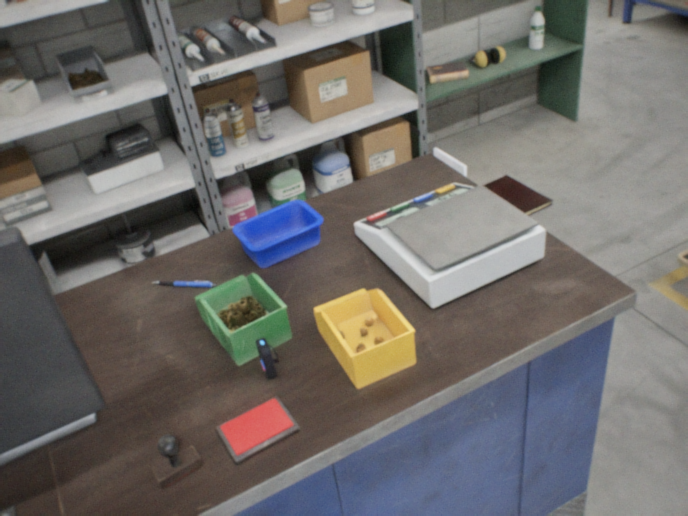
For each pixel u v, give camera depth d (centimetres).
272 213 145.4
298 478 101.5
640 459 196.1
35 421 89.5
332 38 255.7
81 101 228.5
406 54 298.3
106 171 252.7
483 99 363.5
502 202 132.0
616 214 291.9
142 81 238.5
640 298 249.0
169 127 284.7
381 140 295.7
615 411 210.4
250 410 108.1
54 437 108.7
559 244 134.5
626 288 122.1
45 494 101.2
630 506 185.0
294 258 141.1
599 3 502.9
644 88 383.8
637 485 189.7
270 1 267.2
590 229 285.6
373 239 134.8
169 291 137.1
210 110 273.5
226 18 271.0
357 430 103.9
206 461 102.5
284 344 120.9
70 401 90.5
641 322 239.3
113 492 100.0
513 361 113.2
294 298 130.7
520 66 325.0
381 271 134.2
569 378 131.8
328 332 115.5
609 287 122.8
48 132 266.7
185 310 131.7
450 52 338.4
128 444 106.9
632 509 184.2
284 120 288.5
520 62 328.7
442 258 120.1
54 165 274.1
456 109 358.2
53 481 102.9
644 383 217.8
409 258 124.2
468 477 132.3
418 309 124.1
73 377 88.9
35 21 245.6
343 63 275.5
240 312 122.4
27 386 86.3
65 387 89.1
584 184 313.2
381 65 323.2
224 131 281.0
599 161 327.6
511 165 334.2
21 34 245.5
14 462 106.7
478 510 141.1
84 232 294.4
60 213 247.8
